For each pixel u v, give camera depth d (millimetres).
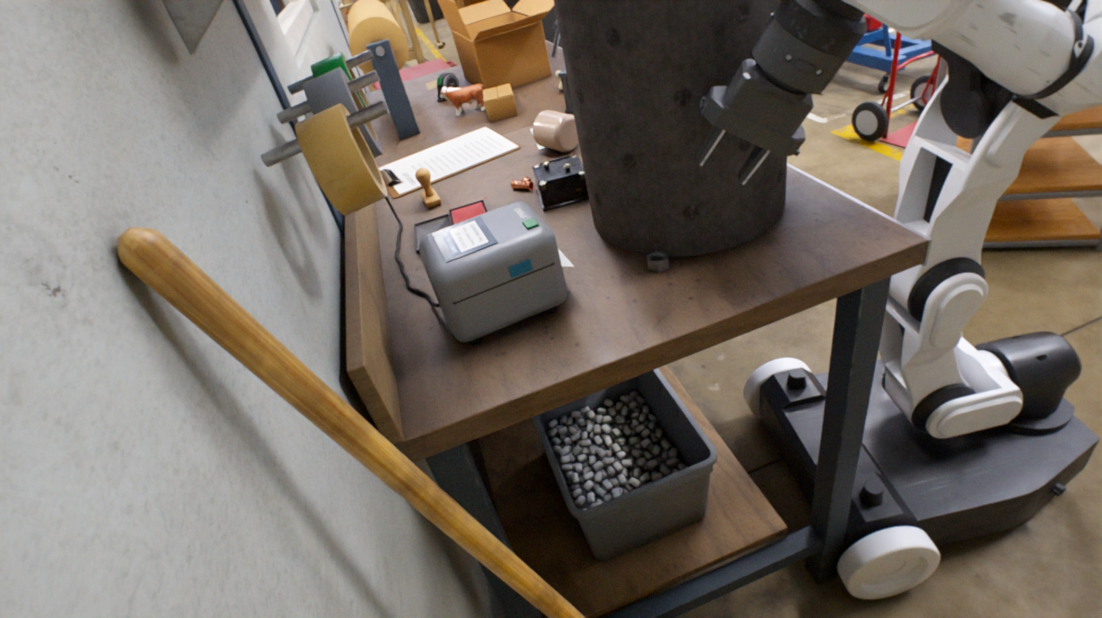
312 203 773
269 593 311
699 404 1775
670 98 706
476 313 737
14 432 186
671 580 1168
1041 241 1966
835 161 2808
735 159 755
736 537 1207
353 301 703
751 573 1162
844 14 528
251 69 688
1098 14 523
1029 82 512
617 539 1185
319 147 531
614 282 827
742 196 790
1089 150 2423
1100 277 1830
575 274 864
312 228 722
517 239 722
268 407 398
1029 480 1194
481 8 1944
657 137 741
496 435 1582
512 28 1647
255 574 304
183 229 362
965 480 1226
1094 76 490
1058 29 484
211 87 513
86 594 192
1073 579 1173
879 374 1504
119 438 236
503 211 790
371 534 526
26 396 196
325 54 1632
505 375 718
